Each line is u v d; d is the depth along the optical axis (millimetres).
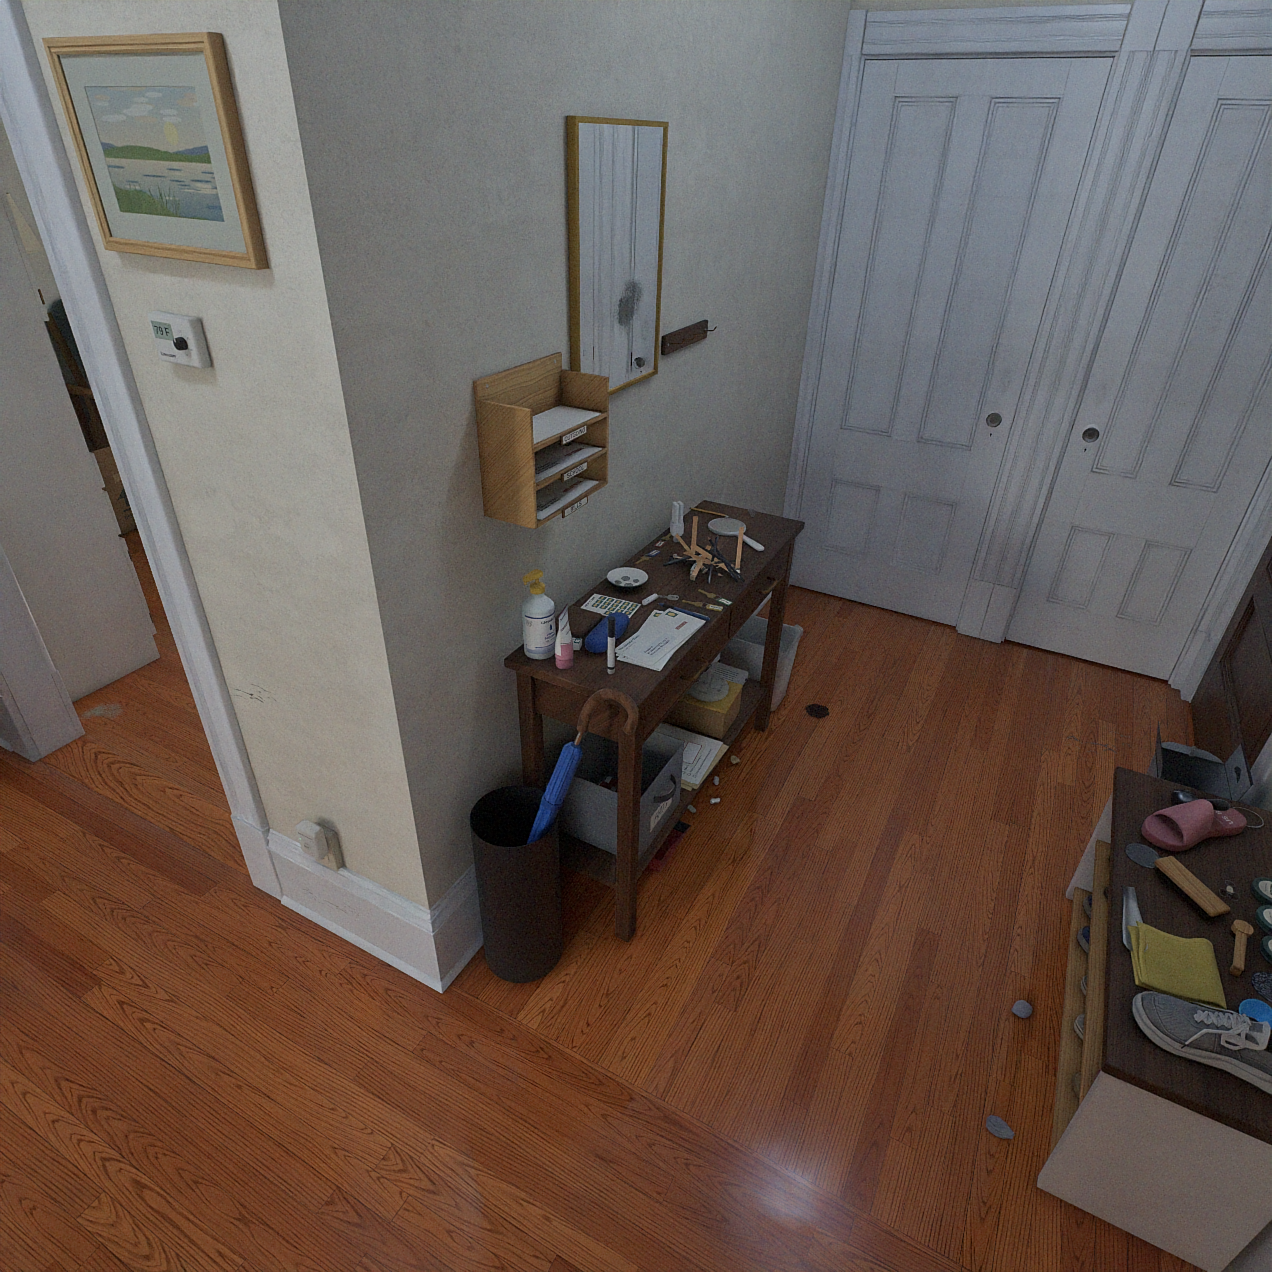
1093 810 2582
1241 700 2571
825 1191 1623
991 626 3418
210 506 1544
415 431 1402
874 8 2664
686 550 2295
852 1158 1677
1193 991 1496
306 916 2150
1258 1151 1340
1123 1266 1527
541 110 1465
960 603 3466
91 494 2782
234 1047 1845
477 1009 1940
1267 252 2490
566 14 1454
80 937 2083
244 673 1776
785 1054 1865
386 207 1216
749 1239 1549
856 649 3368
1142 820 1896
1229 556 2905
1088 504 3049
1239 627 2777
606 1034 1895
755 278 2592
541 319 1637
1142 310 2697
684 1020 1930
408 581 1493
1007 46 2532
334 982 1992
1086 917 2151
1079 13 2419
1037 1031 1930
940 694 3107
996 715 3001
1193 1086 1358
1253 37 2274
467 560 1637
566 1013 1938
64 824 2416
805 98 2553
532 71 1416
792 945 2118
